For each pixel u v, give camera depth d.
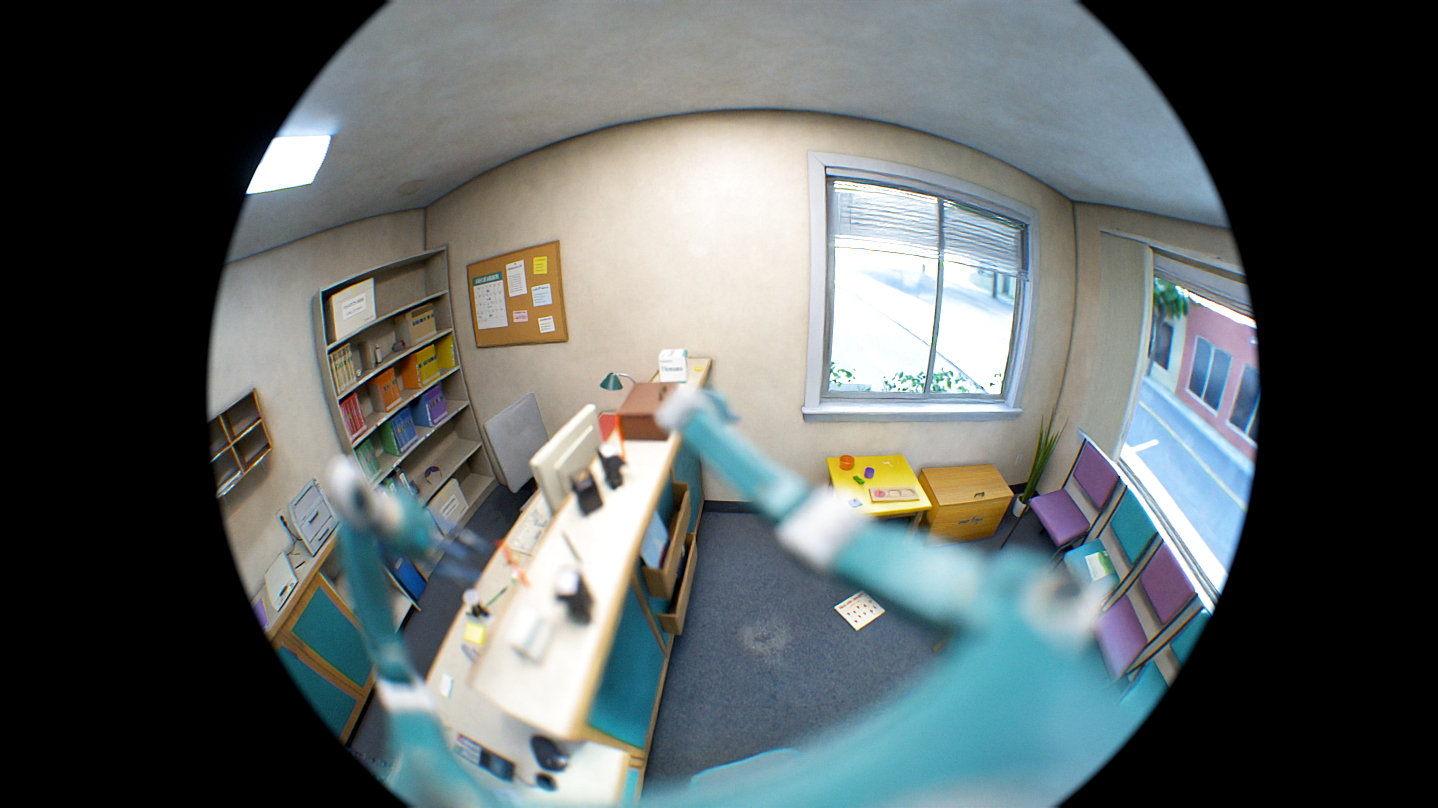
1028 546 1.624
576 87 0.824
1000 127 0.798
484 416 2.248
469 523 2.026
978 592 0.199
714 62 0.809
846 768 0.057
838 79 0.889
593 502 0.825
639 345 1.930
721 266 1.725
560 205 1.616
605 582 0.639
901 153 1.363
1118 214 0.682
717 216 1.620
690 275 1.755
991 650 0.090
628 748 0.603
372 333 1.288
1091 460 1.239
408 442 1.509
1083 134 0.353
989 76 0.434
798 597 1.688
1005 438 1.976
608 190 1.580
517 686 0.349
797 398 1.985
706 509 2.367
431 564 0.297
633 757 0.616
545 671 0.405
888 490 1.717
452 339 1.954
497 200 1.587
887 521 2.169
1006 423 1.929
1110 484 0.991
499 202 1.594
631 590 0.936
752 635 1.475
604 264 1.754
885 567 0.297
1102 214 0.862
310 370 0.669
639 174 1.539
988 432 1.969
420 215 1.523
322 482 0.722
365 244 1.010
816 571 0.385
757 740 0.891
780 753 0.683
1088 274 1.249
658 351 1.937
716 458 0.518
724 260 1.711
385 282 1.333
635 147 1.471
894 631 1.377
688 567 1.425
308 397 0.655
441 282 1.788
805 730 0.921
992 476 1.885
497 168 1.488
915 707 0.078
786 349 1.876
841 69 0.791
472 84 0.449
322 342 0.687
